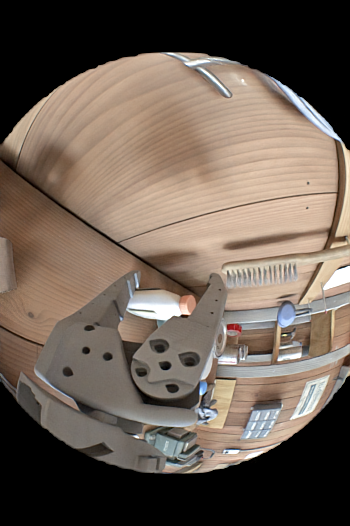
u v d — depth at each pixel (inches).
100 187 7.31
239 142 4.34
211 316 2.85
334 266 8.62
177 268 15.55
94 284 10.22
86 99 2.54
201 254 12.55
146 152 5.42
